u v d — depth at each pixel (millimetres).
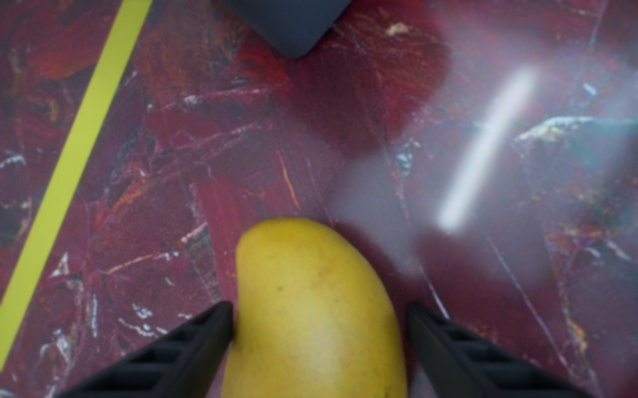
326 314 111
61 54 245
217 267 187
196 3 206
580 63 136
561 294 133
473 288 143
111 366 81
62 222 231
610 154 131
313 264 120
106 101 225
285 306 114
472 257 144
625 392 124
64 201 232
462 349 94
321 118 173
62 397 69
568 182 135
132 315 205
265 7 130
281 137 180
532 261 137
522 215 139
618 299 127
